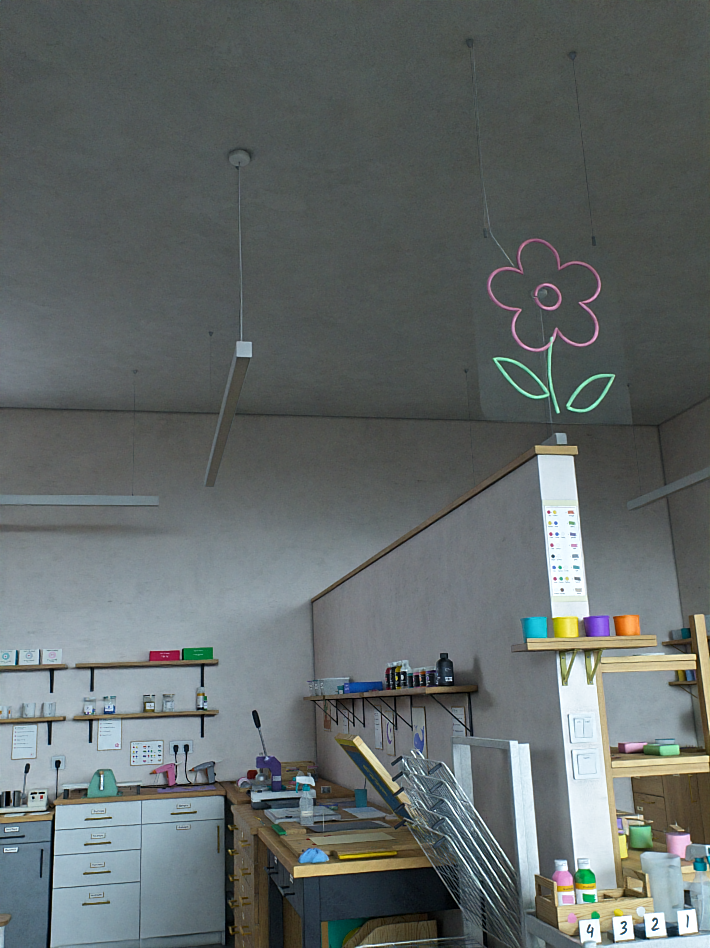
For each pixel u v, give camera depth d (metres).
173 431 6.855
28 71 3.178
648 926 2.194
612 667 2.749
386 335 5.610
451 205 4.157
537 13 3.005
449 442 7.315
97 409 6.762
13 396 6.412
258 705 6.496
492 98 3.424
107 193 3.947
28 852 5.342
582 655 2.705
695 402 7.183
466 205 4.162
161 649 6.449
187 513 6.726
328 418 7.145
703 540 7.101
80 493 6.596
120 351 5.688
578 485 7.465
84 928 5.307
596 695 2.684
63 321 5.218
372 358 5.978
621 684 7.119
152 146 3.630
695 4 2.994
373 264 4.689
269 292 4.959
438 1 2.936
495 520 3.176
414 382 6.464
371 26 3.033
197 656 6.320
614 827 2.623
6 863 5.304
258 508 6.849
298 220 4.232
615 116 3.561
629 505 6.586
